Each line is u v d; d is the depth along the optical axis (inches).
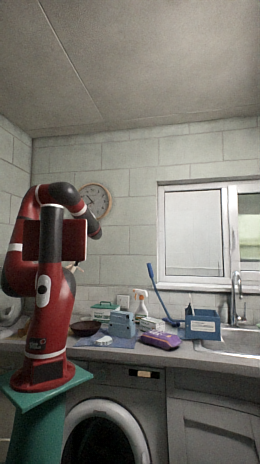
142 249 71.12
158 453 45.11
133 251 71.61
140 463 43.85
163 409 45.48
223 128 69.90
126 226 72.95
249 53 48.98
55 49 47.54
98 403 46.68
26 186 78.89
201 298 66.17
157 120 71.22
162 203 75.85
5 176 69.65
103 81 55.45
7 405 50.82
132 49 47.09
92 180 76.67
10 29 44.94
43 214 35.33
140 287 70.13
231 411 42.28
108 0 39.66
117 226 73.54
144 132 74.70
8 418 50.49
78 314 72.82
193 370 43.98
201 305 65.99
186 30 43.80
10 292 37.69
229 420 42.26
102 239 74.01
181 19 42.13
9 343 50.14
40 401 29.11
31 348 32.38
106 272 72.67
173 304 67.50
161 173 72.29
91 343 49.61
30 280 36.80
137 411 46.37
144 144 74.34
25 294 37.61
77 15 41.68
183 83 55.99
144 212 72.14
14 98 62.04
